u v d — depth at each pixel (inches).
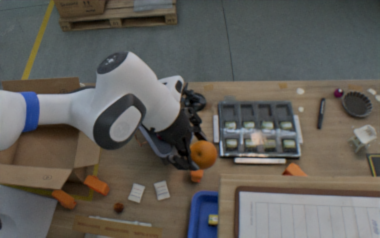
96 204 37.54
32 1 127.01
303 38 72.23
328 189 12.29
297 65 68.58
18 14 124.71
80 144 37.53
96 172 40.31
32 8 123.84
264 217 12.83
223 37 82.81
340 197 11.78
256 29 80.02
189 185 34.68
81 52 99.20
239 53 77.65
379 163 26.50
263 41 76.82
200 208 32.43
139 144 36.80
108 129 20.90
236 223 13.28
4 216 39.23
